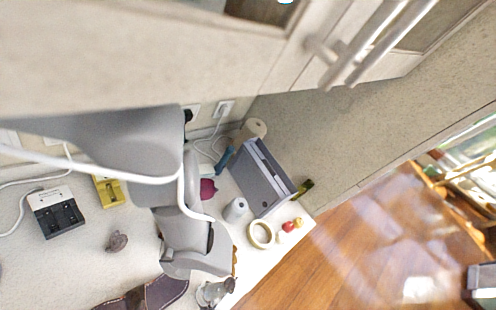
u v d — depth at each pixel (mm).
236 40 148
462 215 3500
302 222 870
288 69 218
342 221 2316
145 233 631
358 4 204
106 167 192
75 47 99
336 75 186
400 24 196
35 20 87
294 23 176
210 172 821
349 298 1797
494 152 3408
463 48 546
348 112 738
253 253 731
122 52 111
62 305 489
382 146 695
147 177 198
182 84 150
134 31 107
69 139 180
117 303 515
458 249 2879
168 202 252
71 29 94
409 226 2764
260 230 797
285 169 977
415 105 620
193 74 149
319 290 1725
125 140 171
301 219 877
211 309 588
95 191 646
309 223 918
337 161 804
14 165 564
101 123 174
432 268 2452
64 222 550
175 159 193
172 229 289
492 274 2423
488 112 546
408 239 2594
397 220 2740
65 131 175
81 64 105
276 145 979
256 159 779
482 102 546
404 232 2646
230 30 142
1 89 97
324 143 821
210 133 979
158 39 116
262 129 874
